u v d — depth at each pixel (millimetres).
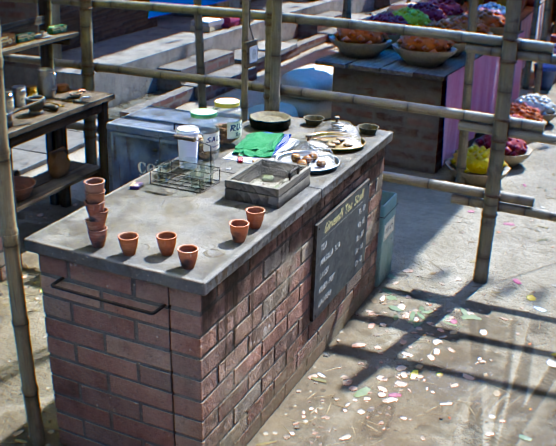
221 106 3670
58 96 4883
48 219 5133
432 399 3432
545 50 3980
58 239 2752
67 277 2751
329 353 3765
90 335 2796
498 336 3929
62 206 5334
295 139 3794
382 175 4125
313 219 3339
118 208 3025
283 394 3384
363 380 3562
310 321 3538
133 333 2706
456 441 3159
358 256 3936
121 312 2697
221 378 2794
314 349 3640
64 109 4607
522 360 3726
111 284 2674
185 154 3411
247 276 2845
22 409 3268
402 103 4395
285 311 3235
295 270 3263
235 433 2990
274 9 4304
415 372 3624
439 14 7264
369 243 4135
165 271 2554
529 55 4022
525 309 4189
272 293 3081
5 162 2638
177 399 2728
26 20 4753
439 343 3863
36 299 4141
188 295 2556
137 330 2699
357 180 3770
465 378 3584
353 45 6019
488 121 4223
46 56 4988
